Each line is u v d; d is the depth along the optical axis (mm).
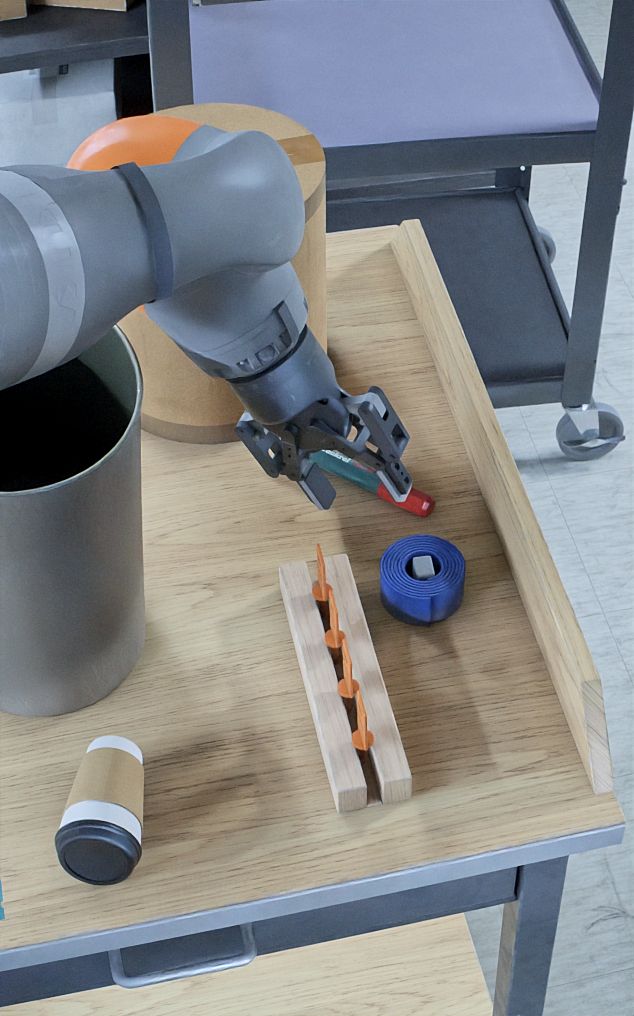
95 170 1014
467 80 2252
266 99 2168
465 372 1448
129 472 1072
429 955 1861
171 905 1150
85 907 1138
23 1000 1244
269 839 1197
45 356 912
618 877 2220
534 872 1327
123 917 1138
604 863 2232
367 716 1243
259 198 1014
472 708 1298
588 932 2160
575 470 2713
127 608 1196
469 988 1840
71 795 1140
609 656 2466
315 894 1179
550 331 2637
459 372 1451
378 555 1389
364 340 1567
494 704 1303
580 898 2192
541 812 1244
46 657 1163
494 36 2344
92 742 1182
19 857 1156
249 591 1346
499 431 1404
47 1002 1752
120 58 3214
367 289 1618
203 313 1077
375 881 1192
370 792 1230
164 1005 1773
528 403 2574
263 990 1803
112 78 2808
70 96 2759
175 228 958
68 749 1223
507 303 2671
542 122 2199
